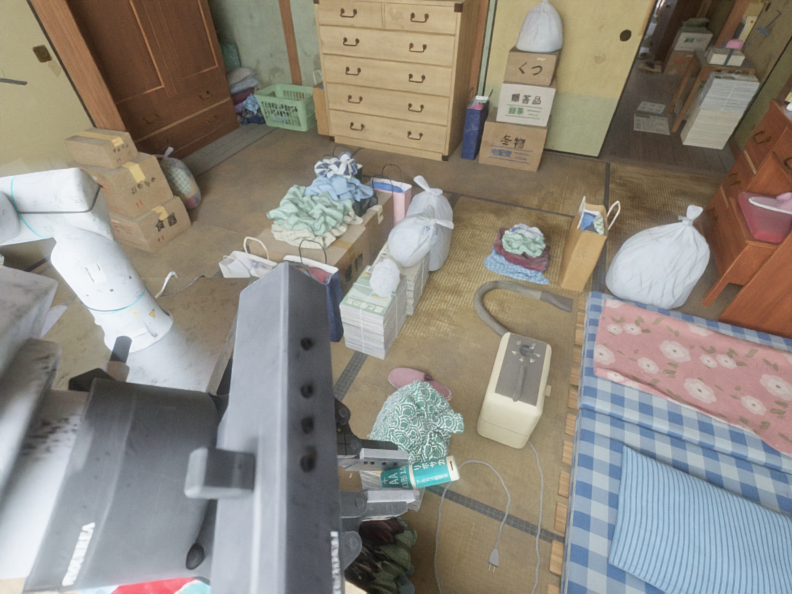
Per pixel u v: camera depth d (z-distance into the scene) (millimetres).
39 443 127
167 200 2143
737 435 1264
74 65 1924
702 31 4166
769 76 2776
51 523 119
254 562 104
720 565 931
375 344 1564
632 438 1259
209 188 2647
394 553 1032
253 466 118
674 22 4613
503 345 1322
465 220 2347
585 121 2794
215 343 974
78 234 756
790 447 1226
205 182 2708
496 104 2949
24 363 126
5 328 104
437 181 2698
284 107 3239
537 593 1049
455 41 2380
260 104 3313
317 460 125
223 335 992
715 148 3054
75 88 1992
